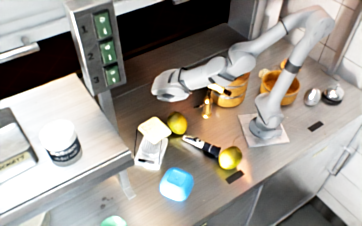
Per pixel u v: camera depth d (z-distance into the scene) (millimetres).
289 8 1545
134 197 1036
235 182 1076
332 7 1356
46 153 698
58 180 654
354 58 1369
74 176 632
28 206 597
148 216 993
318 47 1499
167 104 1314
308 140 1197
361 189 1640
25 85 2502
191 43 1588
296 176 1348
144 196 1038
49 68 2641
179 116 1164
